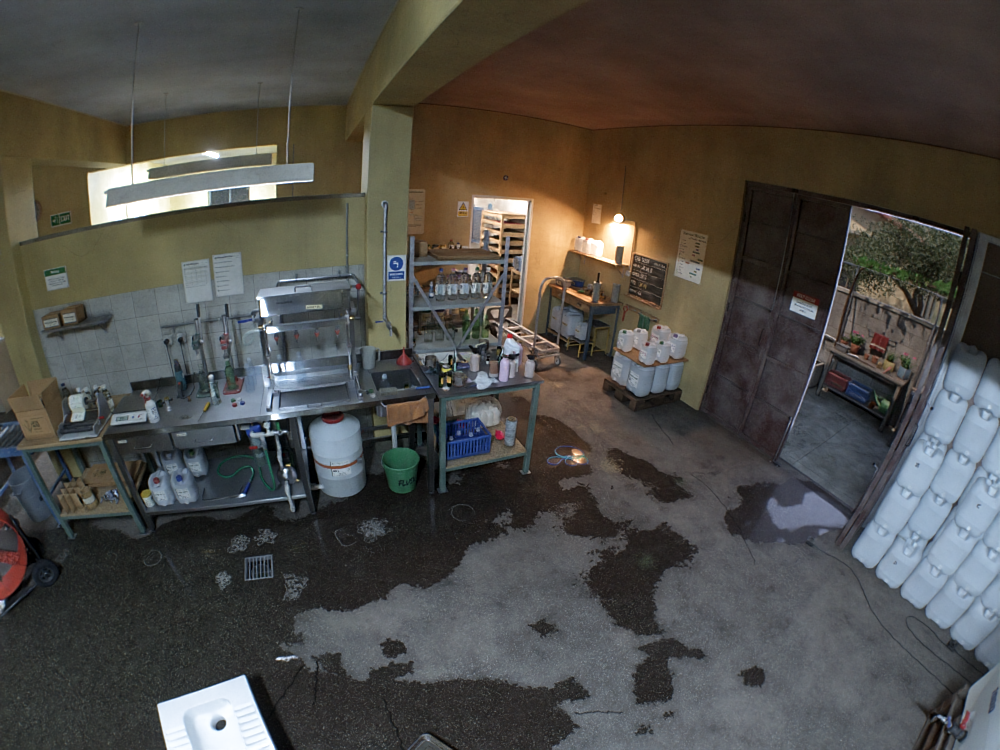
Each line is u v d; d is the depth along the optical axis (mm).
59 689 952
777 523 2791
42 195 2684
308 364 2879
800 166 2848
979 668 1065
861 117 1882
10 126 1196
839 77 1483
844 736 1115
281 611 1926
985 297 1565
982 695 660
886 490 2418
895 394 3961
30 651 1024
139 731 997
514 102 4234
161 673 1326
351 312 2407
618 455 3697
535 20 992
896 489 2015
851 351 4816
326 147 4217
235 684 1289
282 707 1396
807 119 2419
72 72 1287
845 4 842
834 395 5265
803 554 2440
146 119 2955
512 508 2998
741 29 1418
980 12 414
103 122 2452
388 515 2814
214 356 2653
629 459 3643
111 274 2042
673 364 4539
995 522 1267
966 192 1522
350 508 2826
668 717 1482
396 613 2068
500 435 3366
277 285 2612
